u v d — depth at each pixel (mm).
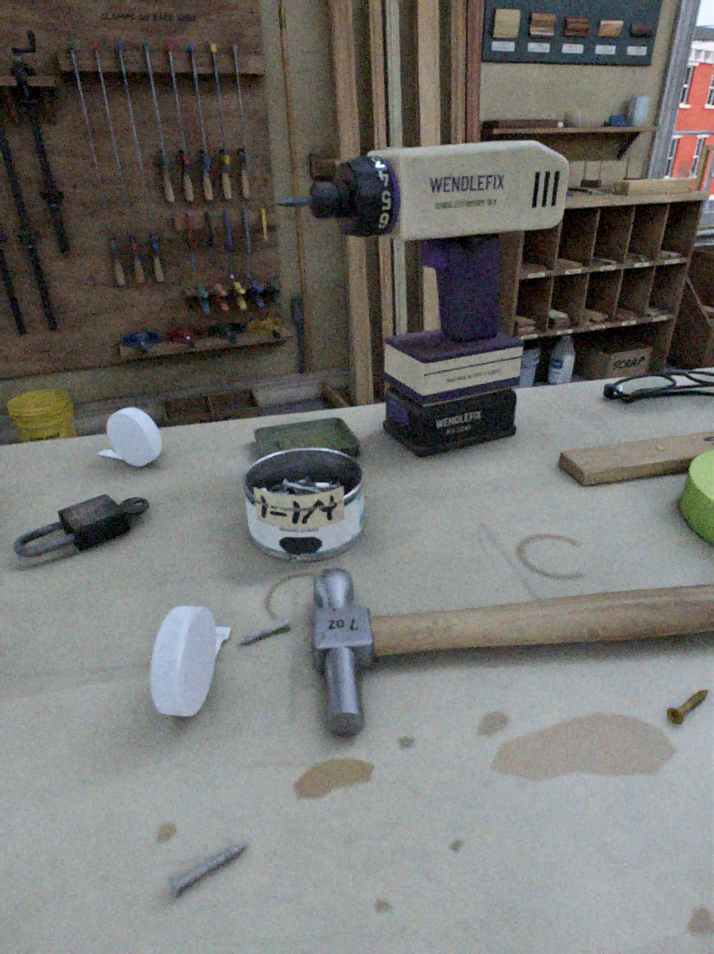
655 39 2799
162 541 431
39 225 2263
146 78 2175
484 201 460
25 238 2196
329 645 310
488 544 419
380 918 217
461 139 2525
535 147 460
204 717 296
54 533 443
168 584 388
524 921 216
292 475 467
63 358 2504
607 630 322
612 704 298
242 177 2406
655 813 249
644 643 334
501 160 452
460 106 2465
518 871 230
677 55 2855
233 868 233
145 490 496
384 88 2361
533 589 376
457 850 238
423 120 2420
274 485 463
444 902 221
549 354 3385
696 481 429
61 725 294
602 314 2880
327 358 2945
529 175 468
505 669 319
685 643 333
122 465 537
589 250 2662
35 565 409
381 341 2756
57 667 327
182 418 2532
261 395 2884
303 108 2414
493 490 485
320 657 311
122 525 431
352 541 418
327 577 353
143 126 2238
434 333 556
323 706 300
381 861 235
